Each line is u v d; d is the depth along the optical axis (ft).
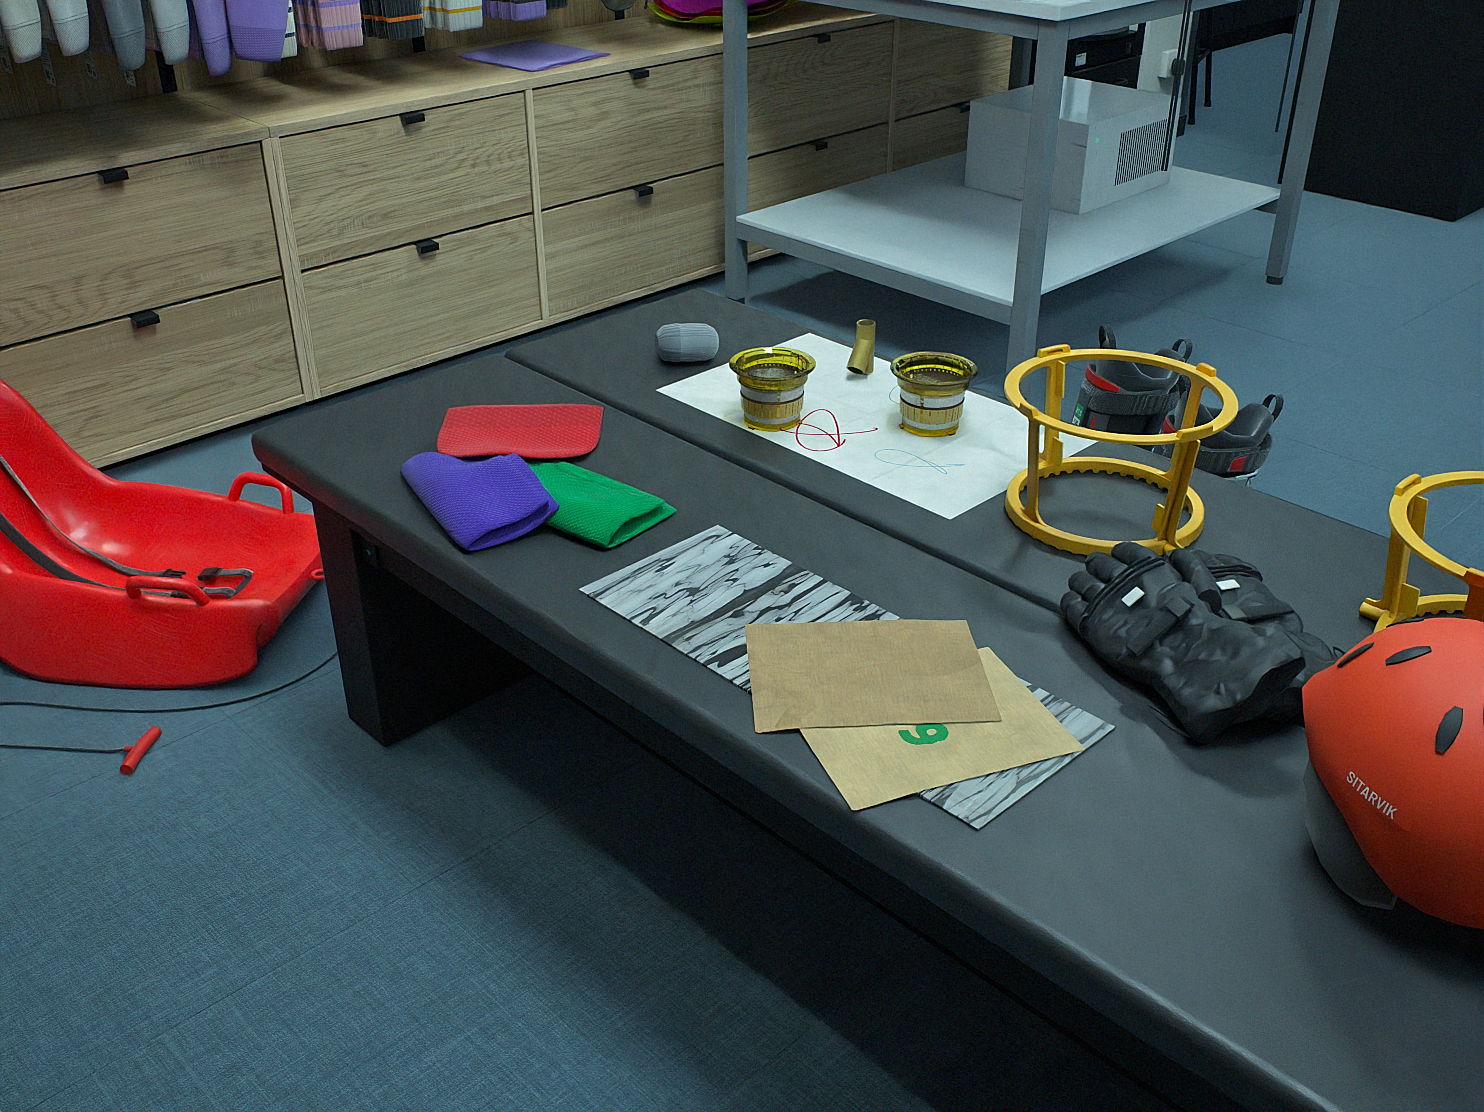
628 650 4.805
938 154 13.730
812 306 11.820
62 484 7.891
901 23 12.707
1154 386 7.677
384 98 9.649
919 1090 5.057
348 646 6.581
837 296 12.025
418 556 5.503
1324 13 11.175
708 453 6.102
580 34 11.616
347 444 6.171
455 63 10.633
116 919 5.776
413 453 6.095
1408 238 13.375
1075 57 14.765
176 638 7.072
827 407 6.502
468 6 9.921
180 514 7.965
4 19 7.274
